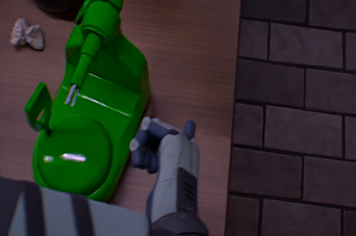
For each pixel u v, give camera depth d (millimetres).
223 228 839
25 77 908
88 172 798
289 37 1801
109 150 816
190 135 729
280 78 1758
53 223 480
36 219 470
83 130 814
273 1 1841
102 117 841
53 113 844
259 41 1796
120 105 844
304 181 1661
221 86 908
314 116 1722
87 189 798
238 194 1648
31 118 749
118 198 850
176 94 902
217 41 932
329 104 1733
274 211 1632
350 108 1731
